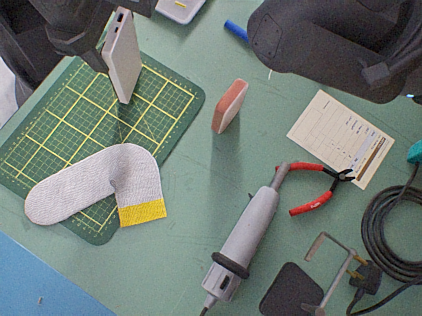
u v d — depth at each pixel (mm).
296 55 241
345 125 584
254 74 597
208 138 564
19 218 516
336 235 539
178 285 507
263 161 561
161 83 579
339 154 570
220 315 501
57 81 568
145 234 521
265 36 289
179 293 504
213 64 597
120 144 544
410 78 291
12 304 486
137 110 565
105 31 596
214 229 529
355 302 495
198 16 618
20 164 532
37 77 727
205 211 535
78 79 572
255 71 599
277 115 582
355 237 540
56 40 375
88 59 429
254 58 605
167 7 615
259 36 294
